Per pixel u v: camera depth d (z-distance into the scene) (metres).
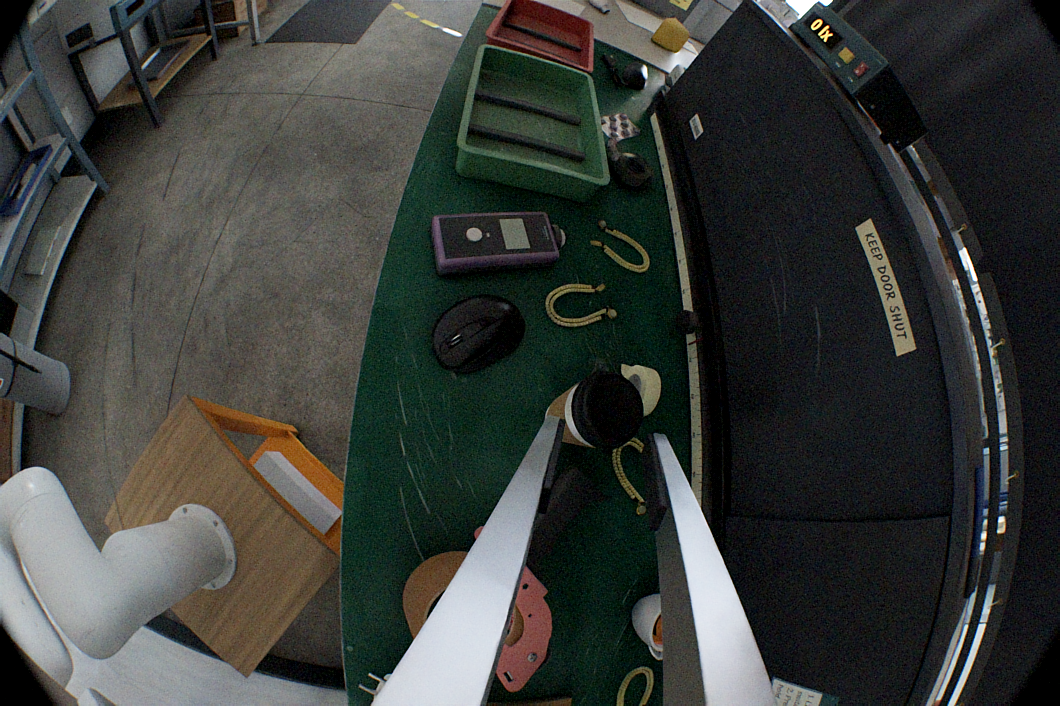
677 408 0.439
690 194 0.493
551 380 0.393
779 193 0.346
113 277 0.732
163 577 0.175
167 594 0.170
